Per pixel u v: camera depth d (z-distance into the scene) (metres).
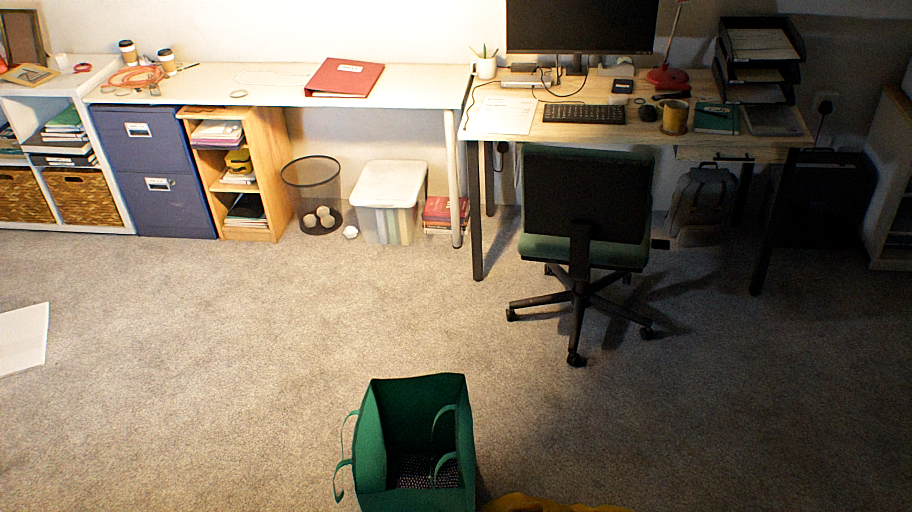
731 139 2.450
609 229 2.268
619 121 2.575
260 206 3.389
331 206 3.592
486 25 2.988
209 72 3.169
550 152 2.144
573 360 2.613
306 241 3.363
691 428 2.391
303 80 3.044
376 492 1.829
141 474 2.362
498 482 2.264
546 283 3.027
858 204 2.951
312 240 3.367
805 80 2.934
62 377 2.738
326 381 2.648
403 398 2.197
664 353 2.669
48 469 2.398
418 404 2.216
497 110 2.714
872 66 2.860
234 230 3.353
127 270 3.258
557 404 2.503
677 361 2.634
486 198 3.373
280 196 3.375
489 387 2.582
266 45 3.190
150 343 2.863
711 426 2.393
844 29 2.790
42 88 3.024
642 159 2.082
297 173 3.415
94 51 3.336
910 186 2.748
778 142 2.426
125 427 2.525
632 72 2.884
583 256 2.333
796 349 2.650
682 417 2.429
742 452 2.305
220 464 2.377
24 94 3.047
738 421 2.403
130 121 3.058
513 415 2.475
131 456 2.422
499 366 2.661
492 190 3.341
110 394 2.654
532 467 2.302
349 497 2.250
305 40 3.148
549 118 2.614
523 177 2.211
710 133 2.491
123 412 2.581
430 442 2.344
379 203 3.119
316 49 3.167
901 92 2.813
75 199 3.372
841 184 2.899
